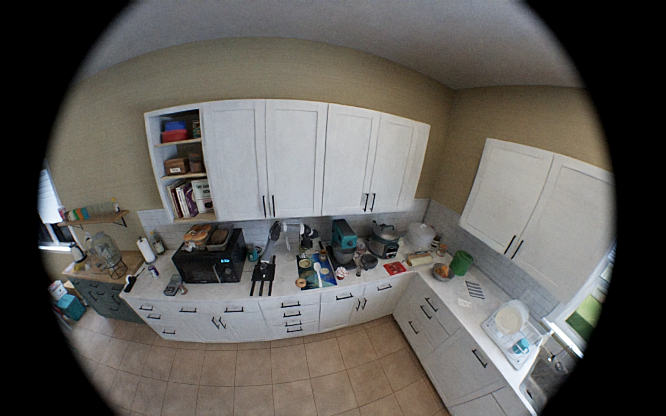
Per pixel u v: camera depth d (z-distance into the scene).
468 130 1.254
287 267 1.354
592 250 0.265
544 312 0.587
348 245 1.248
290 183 1.053
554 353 0.397
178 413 0.608
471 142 1.250
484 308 0.945
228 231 1.159
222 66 0.822
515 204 0.747
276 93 1.023
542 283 0.534
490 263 1.129
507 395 0.396
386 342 1.533
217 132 0.790
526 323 0.699
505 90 0.789
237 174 0.934
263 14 0.566
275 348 1.416
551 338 0.465
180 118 0.885
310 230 1.239
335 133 0.968
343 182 1.146
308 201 1.145
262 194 1.029
